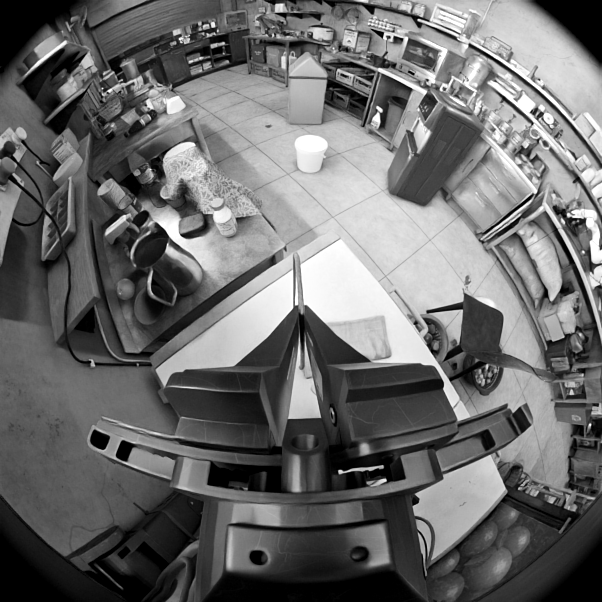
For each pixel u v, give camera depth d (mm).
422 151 1135
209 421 56
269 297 517
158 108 712
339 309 517
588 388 729
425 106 894
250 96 2094
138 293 567
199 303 569
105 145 713
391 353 486
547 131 527
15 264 167
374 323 511
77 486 121
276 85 2219
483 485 397
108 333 447
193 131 904
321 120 1843
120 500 174
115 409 323
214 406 51
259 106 2002
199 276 558
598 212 523
